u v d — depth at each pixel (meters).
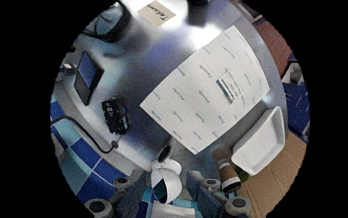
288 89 0.603
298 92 0.440
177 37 0.137
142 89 0.182
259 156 0.275
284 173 0.326
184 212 0.241
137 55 0.151
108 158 0.214
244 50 0.125
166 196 0.165
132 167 0.262
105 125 0.221
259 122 0.193
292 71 0.639
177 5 0.098
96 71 0.145
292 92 0.532
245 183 0.606
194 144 0.236
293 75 0.606
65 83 0.151
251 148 0.250
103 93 0.182
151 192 0.250
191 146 0.239
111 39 0.124
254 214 0.291
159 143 0.238
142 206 0.182
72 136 0.149
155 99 0.190
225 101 0.170
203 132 0.220
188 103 0.188
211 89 0.162
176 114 0.203
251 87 0.154
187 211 0.252
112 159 0.223
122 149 0.257
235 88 0.156
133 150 0.255
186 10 0.105
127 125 0.213
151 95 0.186
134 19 0.109
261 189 0.423
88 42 0.112
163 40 0.140
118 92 0.183
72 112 0.171
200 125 0.212
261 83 0.153
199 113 0.195
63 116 0.074
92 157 0.179
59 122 0.118
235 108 0.180
